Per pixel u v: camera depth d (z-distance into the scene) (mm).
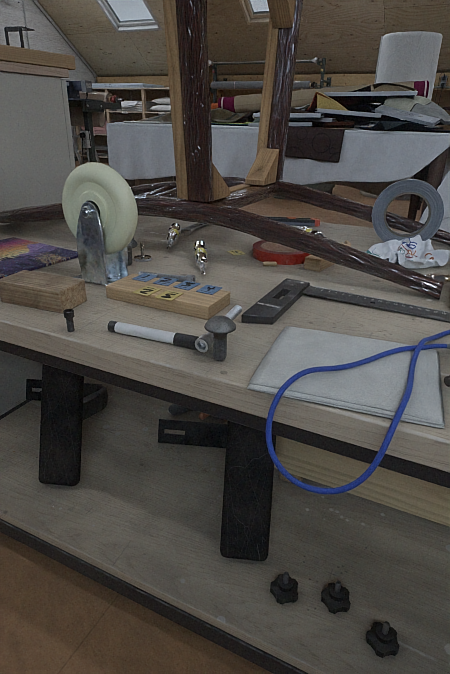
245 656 645
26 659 737
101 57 7598
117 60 7557
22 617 798
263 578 706
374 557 744
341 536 780
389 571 722
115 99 4009
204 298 591
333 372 454
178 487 874
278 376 445
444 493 745
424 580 709
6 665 729
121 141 2458
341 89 2545
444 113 2259
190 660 741
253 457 710
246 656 644
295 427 463
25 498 841
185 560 732
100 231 639
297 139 2197
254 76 6932
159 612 700
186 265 779
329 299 649
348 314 601
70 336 525
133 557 735
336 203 985
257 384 433
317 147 2190
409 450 387
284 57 948
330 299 649
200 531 783
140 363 486
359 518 816
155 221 1087
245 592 685
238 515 717
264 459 709
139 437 1006
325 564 731
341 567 726
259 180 964
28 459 935
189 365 471
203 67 660
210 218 760
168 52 670
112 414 1080
